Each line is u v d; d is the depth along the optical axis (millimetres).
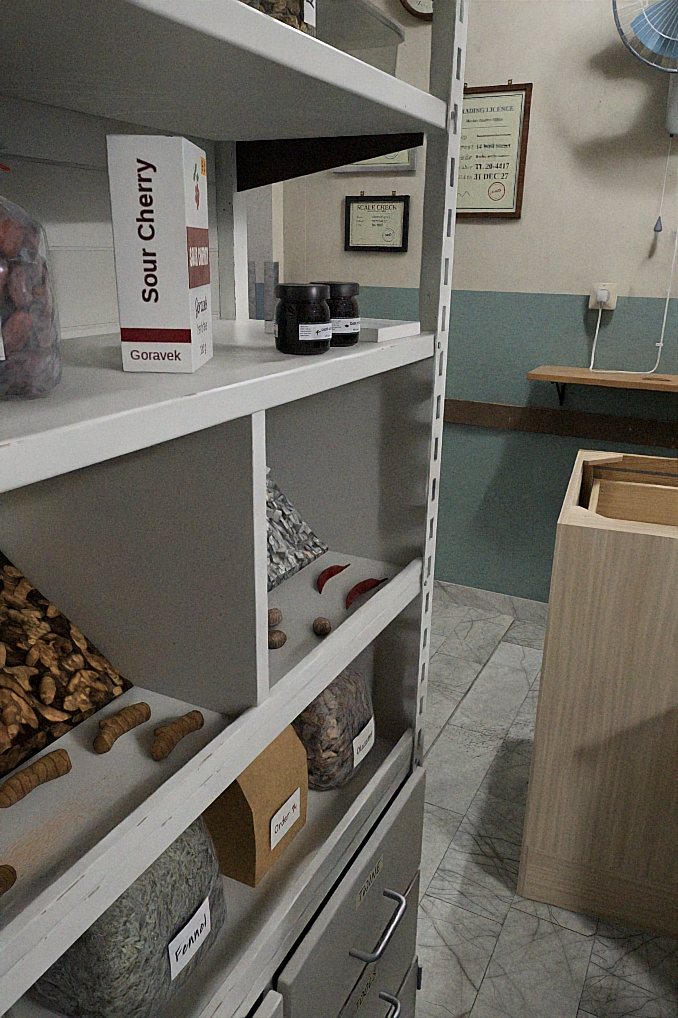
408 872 1058
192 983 716
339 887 860
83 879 474
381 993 1024
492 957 1587
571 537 1455
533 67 2489
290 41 529
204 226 607
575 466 1839
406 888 1062
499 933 1643
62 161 732
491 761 2190
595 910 1679
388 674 1042
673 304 2497
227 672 650
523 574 2987
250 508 591
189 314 560
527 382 2775
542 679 1561
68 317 768
